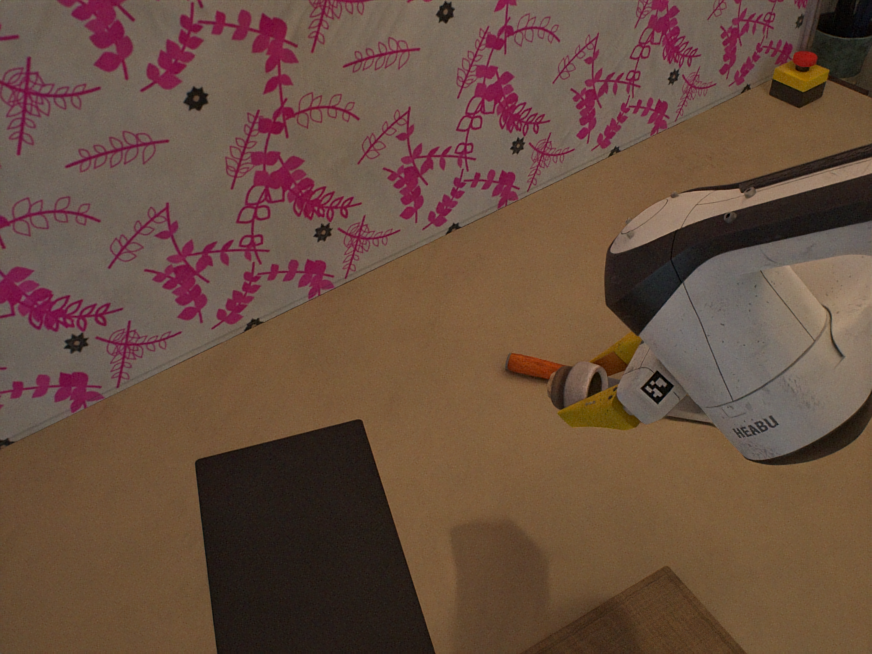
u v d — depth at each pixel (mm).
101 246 963
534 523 917
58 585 887
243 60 945
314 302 1199
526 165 1327
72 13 812
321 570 885
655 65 1385
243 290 1122
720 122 1508
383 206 1192
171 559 904
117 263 988
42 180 882
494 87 1197
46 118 850
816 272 536
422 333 1143
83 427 1047
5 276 913
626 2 1264
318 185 1103
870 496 922
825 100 1549
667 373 679
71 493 973
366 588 868
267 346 1138
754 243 433
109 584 885
